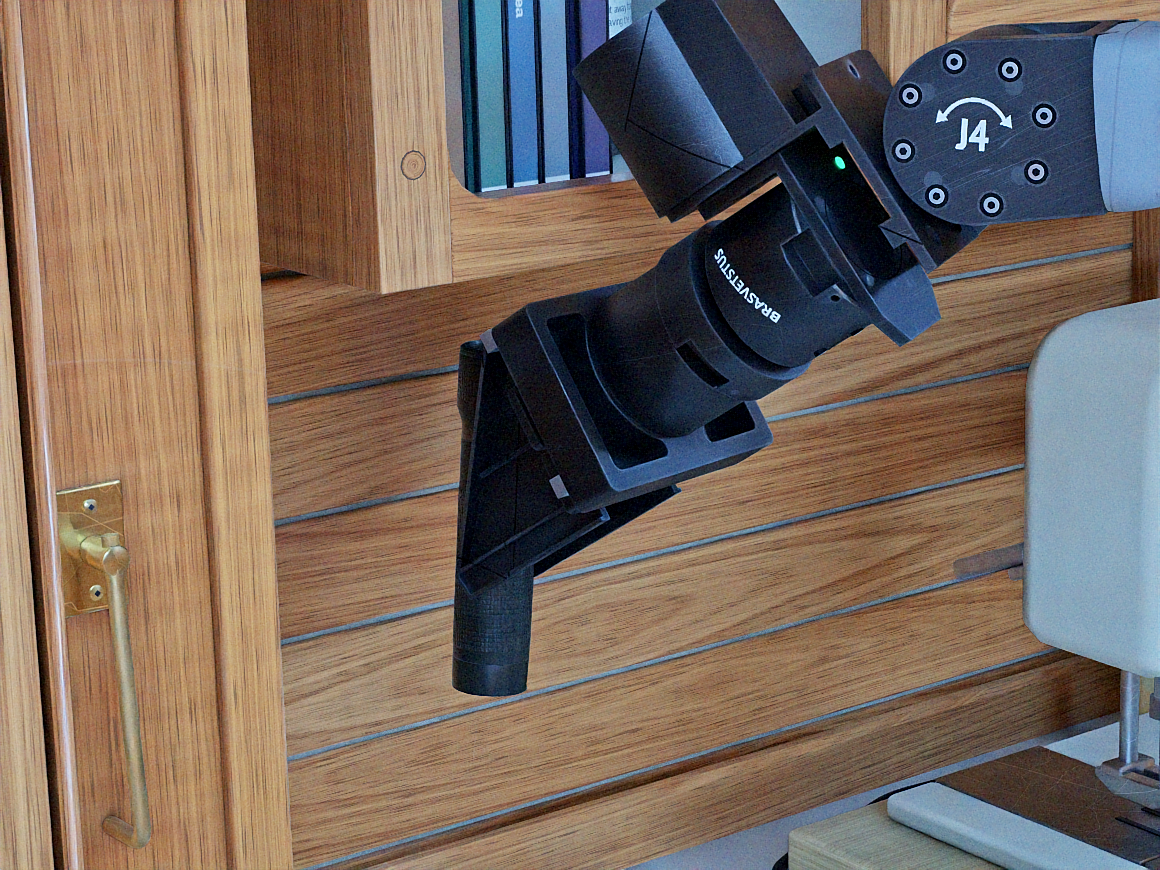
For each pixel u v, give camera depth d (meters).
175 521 0.690
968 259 1.425
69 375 0.665
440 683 1.273
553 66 1.023
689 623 1.357
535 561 0.993
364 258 0.958
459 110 1.002
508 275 1.254
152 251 0.672
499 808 1.307
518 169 1.020
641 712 1.349
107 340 0.670
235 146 0.676
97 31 0.653
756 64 0.885
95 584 0.678
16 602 0.668
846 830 1.194
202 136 0.670
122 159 0.663
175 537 0.691
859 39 1.098
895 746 1.413
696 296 0.917
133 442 0.679
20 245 0.651
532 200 0.984
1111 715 1.505
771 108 0.886
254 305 0.688
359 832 1.261
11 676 0.671
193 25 0.663
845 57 0.912
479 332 1.250
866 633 1.431
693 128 0.895
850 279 0.895
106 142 0.660
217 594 0.698
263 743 0.713
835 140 0.880
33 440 0.663
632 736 1.349
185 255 0.678
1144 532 1.092
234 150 0.676
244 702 0.707
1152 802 1.146
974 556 1.192
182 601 0.696
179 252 0.677
